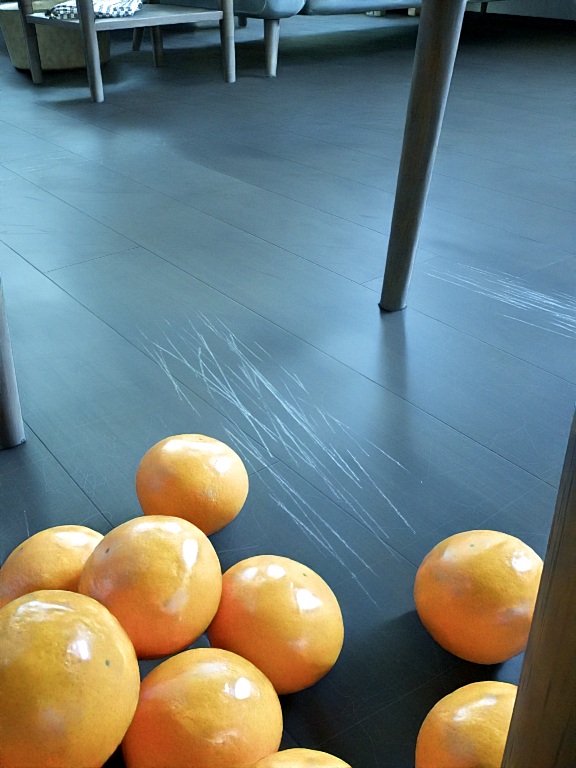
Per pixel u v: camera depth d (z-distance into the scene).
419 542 0.458
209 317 0.730
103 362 0.657
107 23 1.628
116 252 0.884
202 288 0.790
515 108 1.566
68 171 1.195
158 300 0.766
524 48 2.384
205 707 0.287
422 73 0.585
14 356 0.670
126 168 1.203
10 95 1.804
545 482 0.506
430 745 0.291
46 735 0.239
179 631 0.322
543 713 0.094
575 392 0.603
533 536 0.461
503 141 1.319
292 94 1.730
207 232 0.937
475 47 2.410
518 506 0.485
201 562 0.332
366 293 0.772
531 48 2.383
